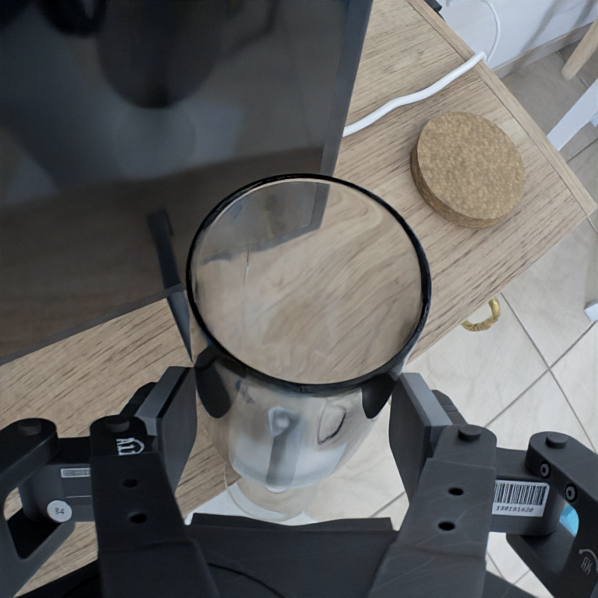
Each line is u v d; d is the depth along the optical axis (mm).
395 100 382
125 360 336
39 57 94
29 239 164
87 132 128
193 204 198
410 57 409
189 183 181
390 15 421
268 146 179
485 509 62
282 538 66
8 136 112
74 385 329
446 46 415
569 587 70
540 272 1028
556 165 390
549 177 386
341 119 181
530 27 965
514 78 1158
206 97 137
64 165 136
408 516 62
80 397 328
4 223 147
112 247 202
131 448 87
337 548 64
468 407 951
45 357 333
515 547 90
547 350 986
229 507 876
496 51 991
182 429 123
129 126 134
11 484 74
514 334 991
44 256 181
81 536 303
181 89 129
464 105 399
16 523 86
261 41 123
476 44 900
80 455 91
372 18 419
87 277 218
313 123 175
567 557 73
